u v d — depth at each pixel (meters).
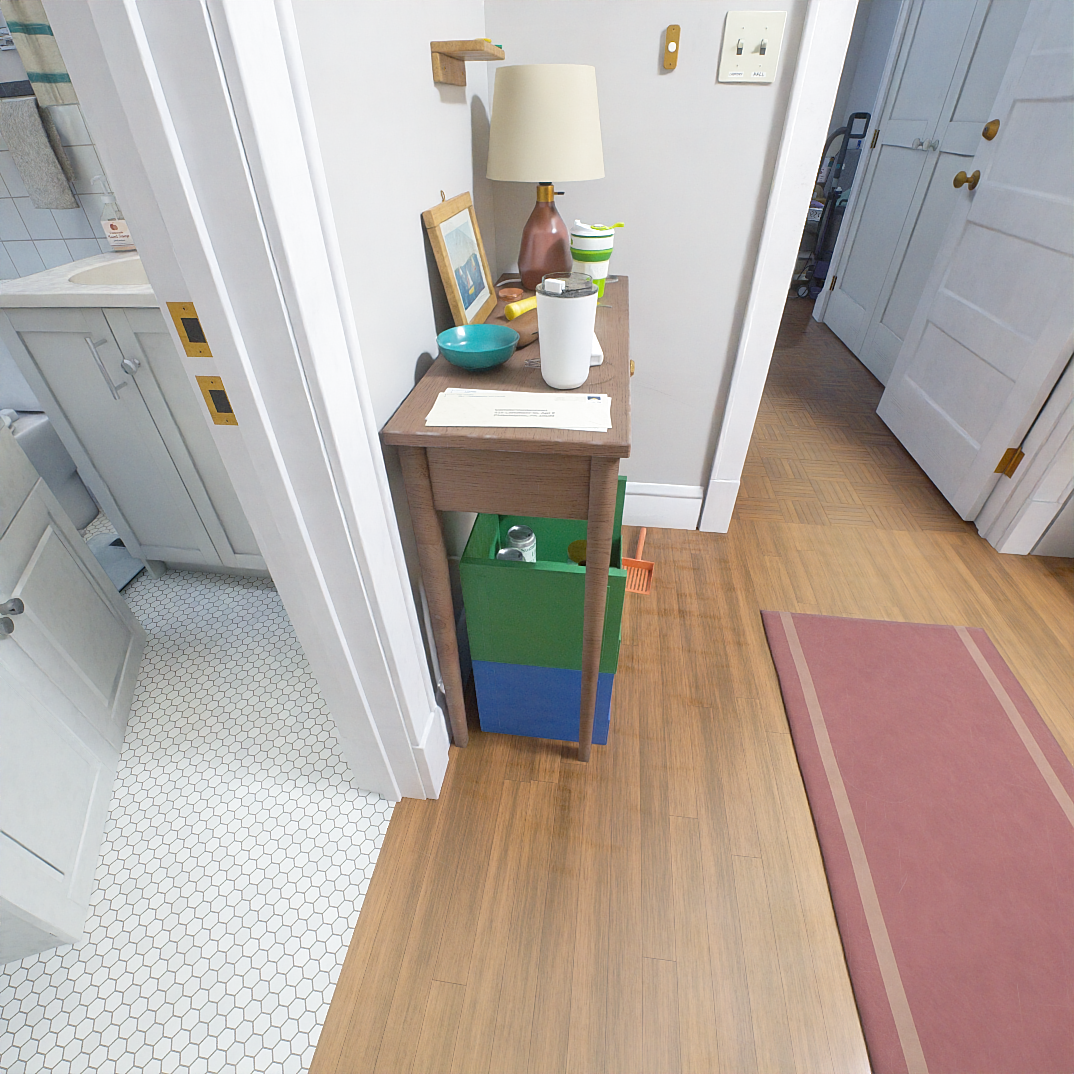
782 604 1.524
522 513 0.772
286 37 0.428
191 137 0.416
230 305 0.497
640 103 1.136
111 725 1.166
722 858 1.005
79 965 0.869
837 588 1.572
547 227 1.142
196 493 1.355
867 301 2.952
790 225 1.227
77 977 0.855
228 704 1.278
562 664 1.034
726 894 0.957
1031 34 1.571
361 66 0.598
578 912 0.938
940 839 1.016
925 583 1.584
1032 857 0.984
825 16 0.999
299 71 0.446
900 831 1.030
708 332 1.417
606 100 1.141
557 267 1.179
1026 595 1.539
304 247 0.494
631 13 1.047
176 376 1.159
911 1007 0.815
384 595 0.758
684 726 1.226
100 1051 0.782
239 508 1.378
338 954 0.890
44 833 0.879
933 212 2.355
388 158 0.691
